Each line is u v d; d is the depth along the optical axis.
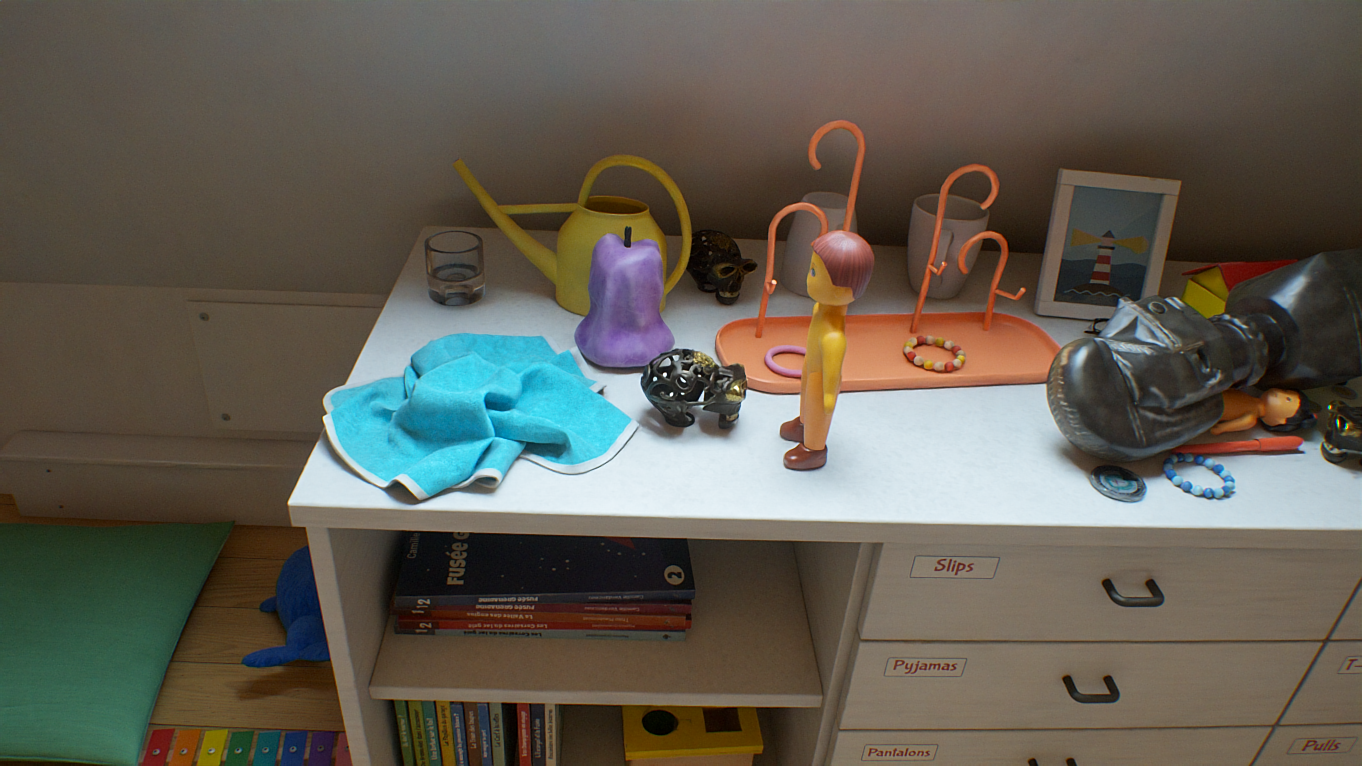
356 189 1.170
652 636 0.956
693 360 0.806
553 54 0.938
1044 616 0.823
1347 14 0.855
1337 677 0.885
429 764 1.015
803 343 0.976
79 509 1.554
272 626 1.395
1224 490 0.793
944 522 0.749
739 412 0.865
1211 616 0.832
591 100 1.005
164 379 1.509
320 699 1.289
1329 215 1.188
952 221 1.030
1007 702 0.881
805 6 0.871
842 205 1.048
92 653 1.221
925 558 0.782
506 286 1.054
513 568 0.950
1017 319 1.034
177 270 1.373
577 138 1.069
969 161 1.099
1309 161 1.079
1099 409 0.784
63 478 1.520
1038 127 1.035
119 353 1.481
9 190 1.168
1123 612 0.824
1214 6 0.854
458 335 0.888
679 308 1.033
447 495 0.738
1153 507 0.779
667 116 1.029
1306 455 0.859
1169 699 0.889
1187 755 0.937
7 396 1.516
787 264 1.080
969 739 0.907
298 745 1.188
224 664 1.328
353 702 0.853
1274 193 1.144
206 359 1.485
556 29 0.904
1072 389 0.787
